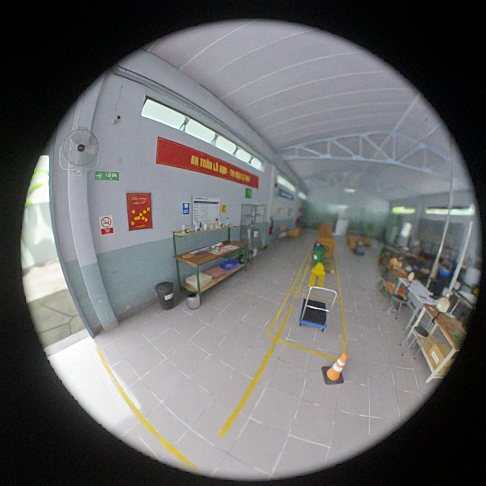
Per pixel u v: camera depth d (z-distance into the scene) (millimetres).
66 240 1188
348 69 1731
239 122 3721
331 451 632
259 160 5325
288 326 2388
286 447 742
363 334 2104
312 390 1313
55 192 949
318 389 1317
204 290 3020
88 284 1440
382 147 5337
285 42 1323
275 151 6277
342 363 1339
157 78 1475
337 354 1785
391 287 3212
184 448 659
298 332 2253
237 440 811
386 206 13917
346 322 2440
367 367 1490
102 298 1632
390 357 1549
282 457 652
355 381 1333
